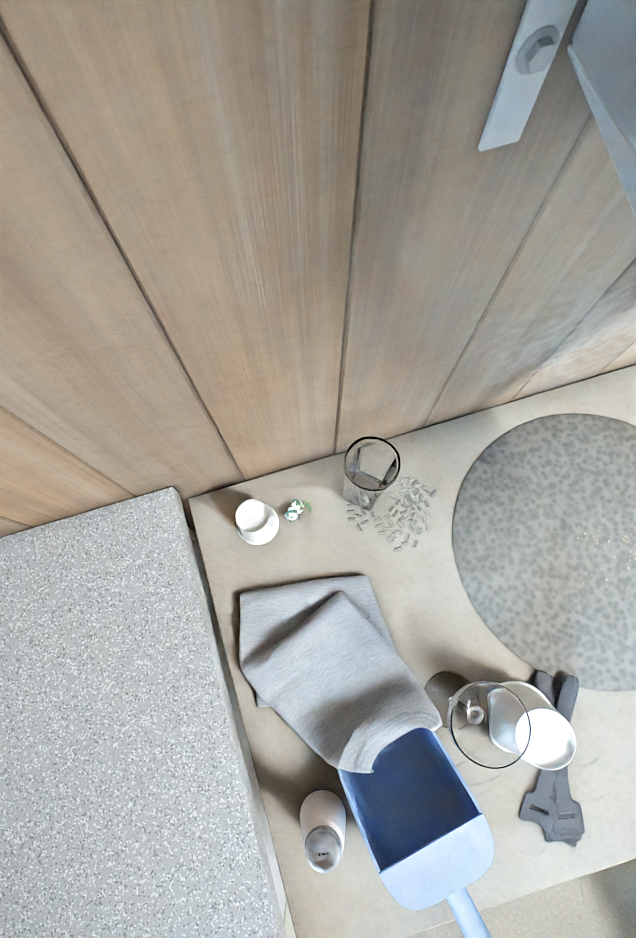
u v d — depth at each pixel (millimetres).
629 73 206
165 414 473
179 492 704
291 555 705
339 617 653
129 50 190
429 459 735
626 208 381
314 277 349
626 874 1294
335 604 656
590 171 330
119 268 289
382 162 274
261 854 558
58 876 552
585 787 616
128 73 197
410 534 707
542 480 716
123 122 214
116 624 621
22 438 438
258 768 635
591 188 347
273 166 256
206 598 865
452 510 713
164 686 600
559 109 276
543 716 537
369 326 433
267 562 704
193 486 697
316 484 731
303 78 219
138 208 256
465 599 680
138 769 577
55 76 191
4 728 594
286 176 264
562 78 258
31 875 553
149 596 628
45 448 468
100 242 268
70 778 577
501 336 532
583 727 634
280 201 278
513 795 617
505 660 658
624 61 206
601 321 574
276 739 644
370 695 640
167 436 520
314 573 697
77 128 211
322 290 366
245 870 547
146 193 249
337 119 242
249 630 665
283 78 217
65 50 184
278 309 371
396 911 590
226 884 544
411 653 665
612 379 757
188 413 485
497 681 652
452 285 411
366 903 593
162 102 211
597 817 607
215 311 352
